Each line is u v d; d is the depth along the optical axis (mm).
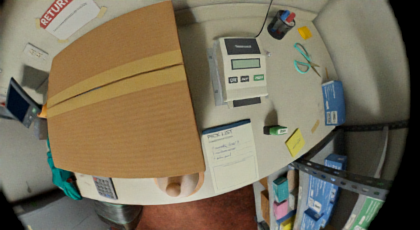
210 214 1050
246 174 320
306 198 311
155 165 149
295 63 375
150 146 153
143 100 163
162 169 148
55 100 164
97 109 161
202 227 1008
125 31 184
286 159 329
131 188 317
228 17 409
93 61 175
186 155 151
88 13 209
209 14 377
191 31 404
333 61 395
